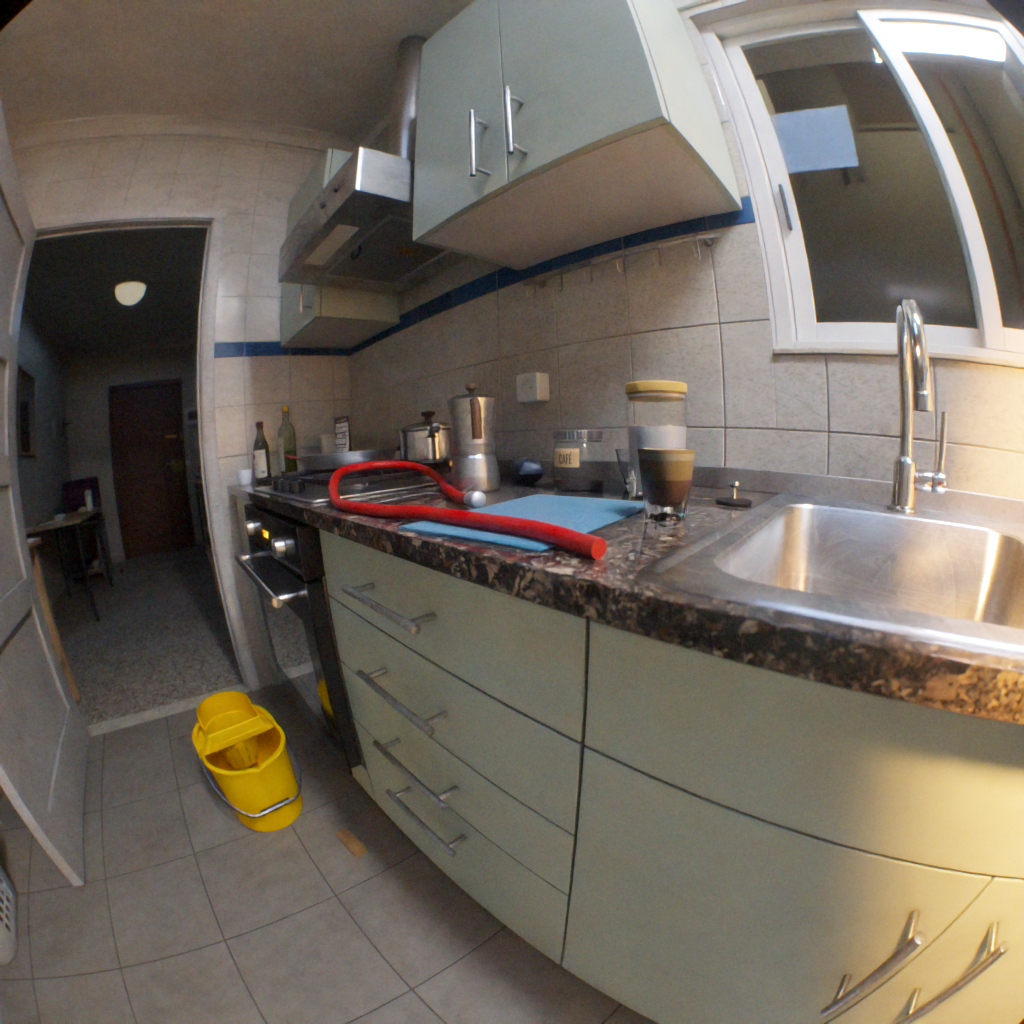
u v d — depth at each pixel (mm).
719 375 730
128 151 804
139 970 326
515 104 525
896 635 164
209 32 492
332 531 629
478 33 522
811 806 212
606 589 286
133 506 3923
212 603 2658
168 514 4269
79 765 838
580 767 378
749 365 682
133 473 3878
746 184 572
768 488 689
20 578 808
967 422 407
